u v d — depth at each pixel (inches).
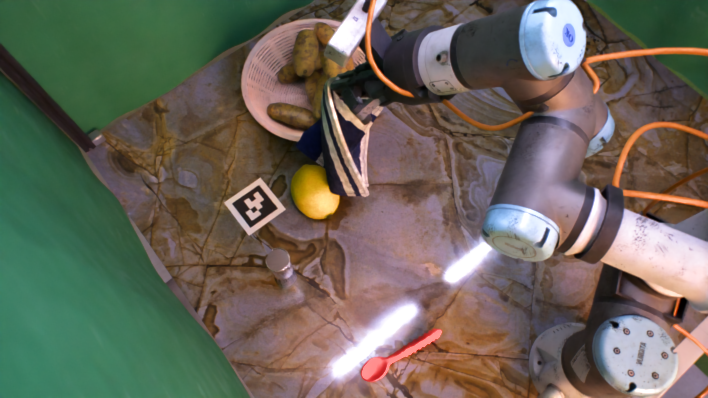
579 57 17.37
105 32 31.81
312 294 33.42
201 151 37.15
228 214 35.41
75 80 33.28
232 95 38.87
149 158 36.94
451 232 34.97
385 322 32.78
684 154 37.16
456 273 33.95
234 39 39.86
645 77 39.53
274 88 38.62
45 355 10.35
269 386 31.37
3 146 19.59
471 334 32.53
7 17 27.52
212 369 25.46
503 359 31.98
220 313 32.96
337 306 33.14
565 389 28.98
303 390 31.30
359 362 31.89
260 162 36.85
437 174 36.54
